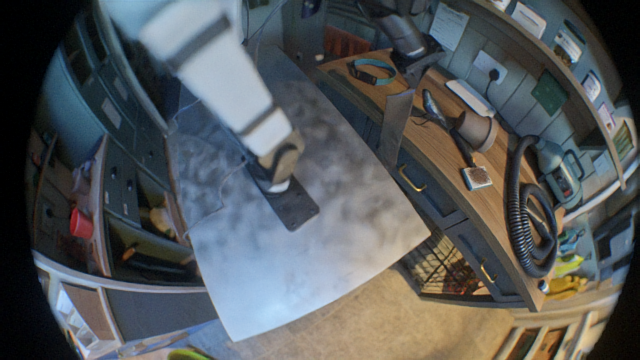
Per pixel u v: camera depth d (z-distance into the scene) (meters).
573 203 0.296
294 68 0.557
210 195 0.346
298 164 0.391
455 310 1.001
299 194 0.357
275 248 0.314
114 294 0.239
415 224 0.349
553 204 0.405
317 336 0.927
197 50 0.087
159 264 0.852
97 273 0.223
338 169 0.391
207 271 0.280
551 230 0.343
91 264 0.207
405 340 0.918
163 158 1.245
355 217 0.349
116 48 0.504
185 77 0.101
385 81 0.539
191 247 1.095
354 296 1.058
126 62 0.694
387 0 0.145
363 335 0.940
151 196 1.003
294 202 0.344
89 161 0.368
